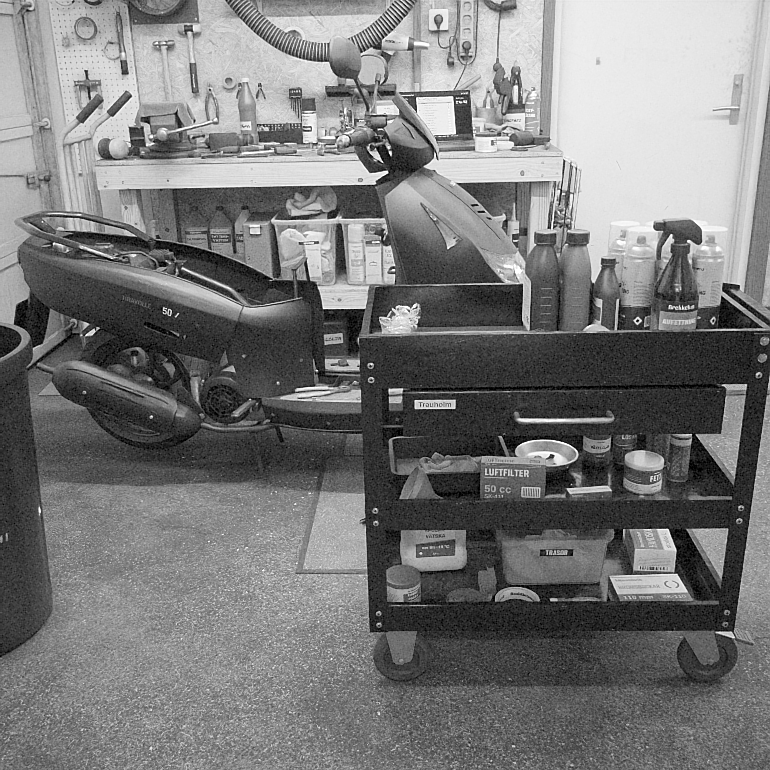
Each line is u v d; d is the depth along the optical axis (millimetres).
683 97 4027
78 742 1746
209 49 3906
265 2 3829
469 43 3797
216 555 2397
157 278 2573
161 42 3866
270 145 3530
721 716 1771
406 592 1845
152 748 1725
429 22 3795
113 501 2708
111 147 3404
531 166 3365
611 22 3926
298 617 2120
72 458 3013
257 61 3917
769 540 2401
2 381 1823
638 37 3944
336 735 1747
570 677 1893
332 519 2564
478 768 1657
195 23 3870
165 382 2899
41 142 4002
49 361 4014
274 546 2434
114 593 2236
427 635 2042
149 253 2833
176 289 2564
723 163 4124
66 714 1822
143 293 2566
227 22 3864
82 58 3920
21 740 1755
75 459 3005
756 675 1884
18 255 2707
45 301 2742
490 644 2005
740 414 3236
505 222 4037
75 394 2705
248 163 3400
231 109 3994
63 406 3477
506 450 1918
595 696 1835
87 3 3812
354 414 2614
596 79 4013
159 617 2134
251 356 2649
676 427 1609
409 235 2409
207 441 3121
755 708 1790
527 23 3821
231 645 2025
